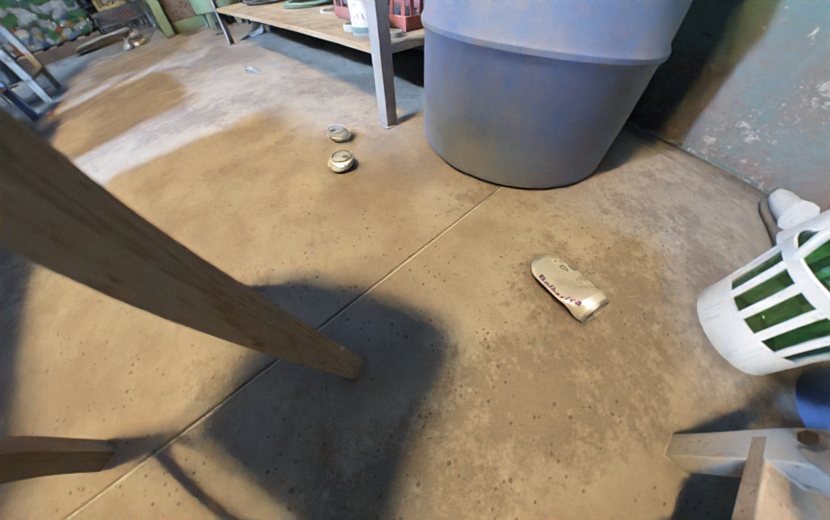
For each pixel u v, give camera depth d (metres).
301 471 0.289
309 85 1.021
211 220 0.555
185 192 0.620
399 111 0.847
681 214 0.540
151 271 0.094
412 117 0.819
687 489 0.251
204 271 0.116
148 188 0.638
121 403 0.326
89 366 0.356
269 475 0.285
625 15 0.305
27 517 0.233
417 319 0.409
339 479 0.285
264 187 0.620
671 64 0.623
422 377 0.356
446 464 0.293
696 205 0.559
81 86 1.380
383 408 0.333
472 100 0.480
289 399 0.340
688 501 0.243
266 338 0.166
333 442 0.309
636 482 0.265
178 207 0.586
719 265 0.452
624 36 0.327
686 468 0.256
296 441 0.309
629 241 0.495
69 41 2.278
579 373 0.351
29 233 0.058
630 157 0.678
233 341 0.141
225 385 0.349
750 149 0.576
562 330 0.391
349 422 0.323
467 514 0.262
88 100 1.170
